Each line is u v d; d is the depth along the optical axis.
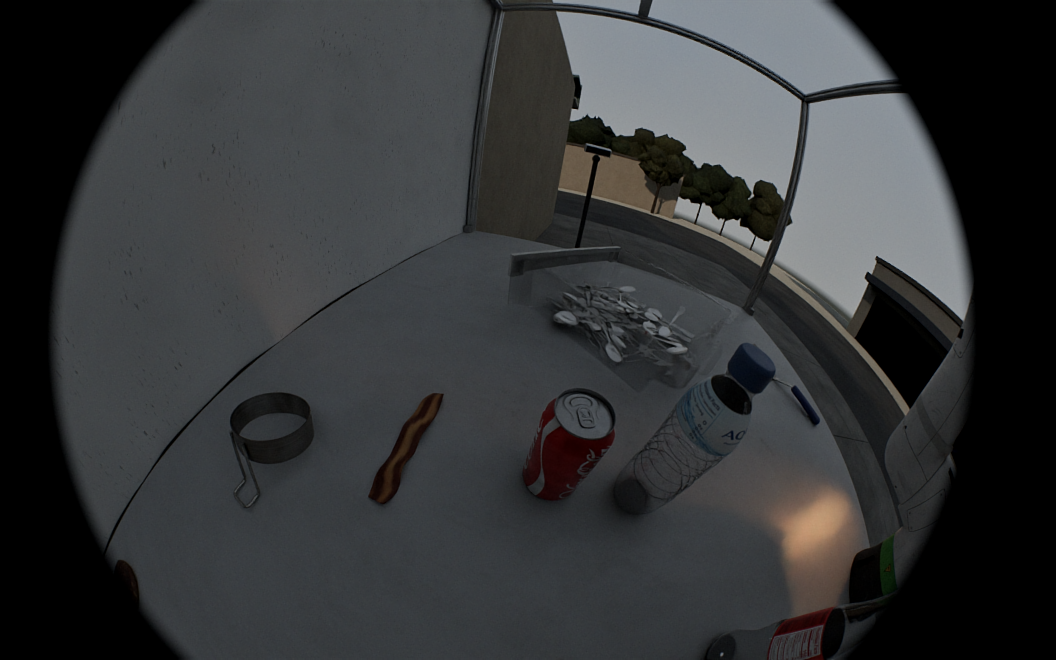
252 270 0.270
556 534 0.206
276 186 0.260
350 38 0.200
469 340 0.437
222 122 0.113
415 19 0.273
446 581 0.157
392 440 0.267
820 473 0.220
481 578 0.164
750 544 0.165
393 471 0.229
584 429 0.179
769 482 0.234
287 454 0.185
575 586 0.162
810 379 1.769
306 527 0.159
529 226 3.102
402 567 0.159
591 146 0.694
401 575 0.153
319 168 0.328
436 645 0.104
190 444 0.153
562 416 0.187
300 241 0.354
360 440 0.257
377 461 0.242
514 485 0.247
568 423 0.182
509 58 1.019
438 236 0.830
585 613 0.139
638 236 5.932
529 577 0.169
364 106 0.338
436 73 0.458
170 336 0.143
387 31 0.248
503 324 0.489
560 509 0.229
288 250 0.333
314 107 0.245
